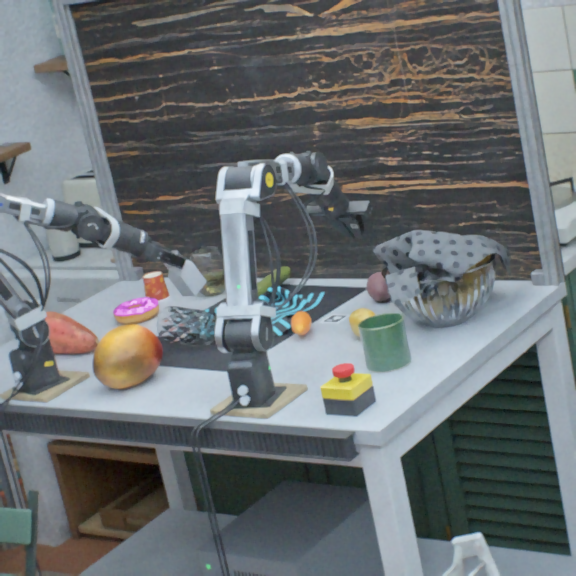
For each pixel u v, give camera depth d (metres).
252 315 2.925
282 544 3.367
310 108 3.516
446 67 3.286
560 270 3.288
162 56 3.703
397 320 3.047
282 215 3.665
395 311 3.337
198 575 3.732
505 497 3.699
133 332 3.193
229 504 4.229
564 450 3.376
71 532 4.639
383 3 3.319
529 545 3.701
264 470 4.111
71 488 4.610
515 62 3.167
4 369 3.498
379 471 2.791
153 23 3.685
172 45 3.675
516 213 3.312
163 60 3.706
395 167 3.443
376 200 3.501
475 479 3.734
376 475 2.798
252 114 3.613
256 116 3.609
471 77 3.261
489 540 3.764
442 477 3.768
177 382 3.190
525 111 3.184
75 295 4.267
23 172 4.508
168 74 3.712
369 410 2.844
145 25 3.700
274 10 3.480
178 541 3.929
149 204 3.887
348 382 2.843
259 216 2.962
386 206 3.492
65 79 4.636
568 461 3.380
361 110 3.442
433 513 3.823
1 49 4.438
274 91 3.556
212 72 3.636
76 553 4.551
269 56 3.531
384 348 2.990
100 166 3.895
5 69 4.449
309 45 3.460
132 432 3.054
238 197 2.945
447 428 3.709
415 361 3.032
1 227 4.443
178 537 3.951
